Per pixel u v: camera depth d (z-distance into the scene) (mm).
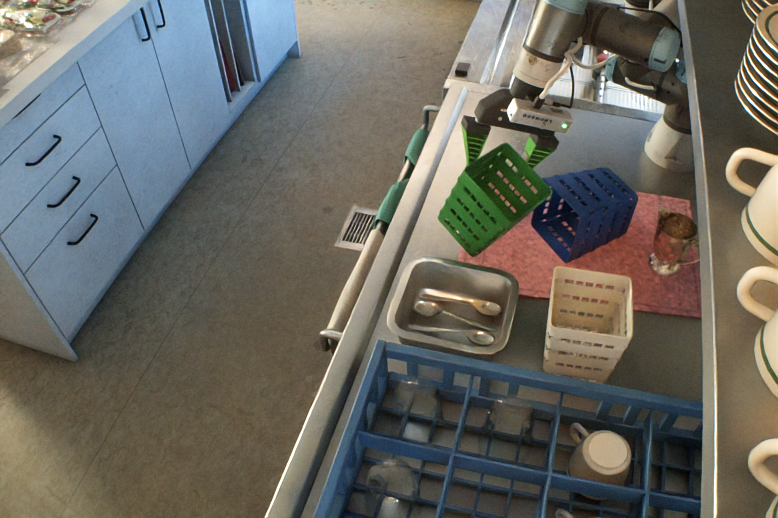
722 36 587
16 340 2014
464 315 1005
